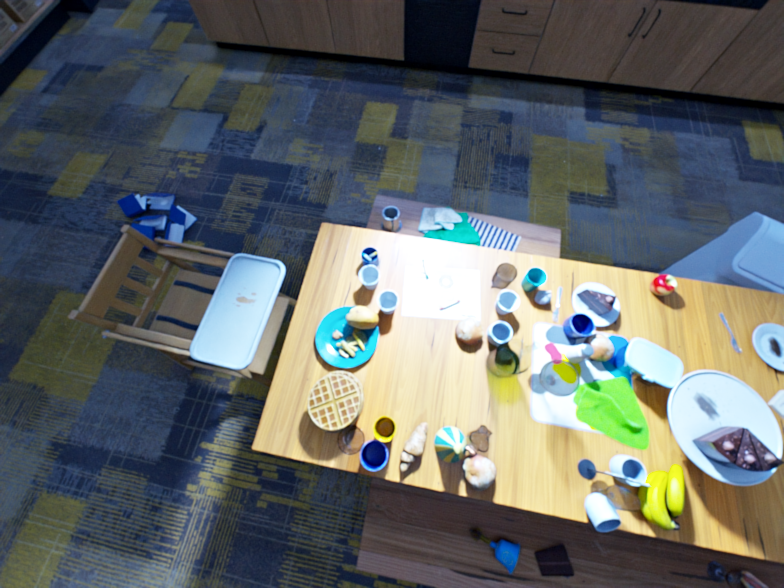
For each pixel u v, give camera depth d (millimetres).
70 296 2138
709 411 1023
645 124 2596
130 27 3214
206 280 1526
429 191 2392
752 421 1011
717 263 1511
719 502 1022
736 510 1013
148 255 2241
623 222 2262
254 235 2283
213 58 3005
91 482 1730
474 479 1018
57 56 3072
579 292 1250
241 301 1289
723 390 1047
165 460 1764
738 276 1443
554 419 1123
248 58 2994
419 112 2692
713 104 2666
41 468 1759
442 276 1332
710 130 2561
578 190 2370
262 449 1108
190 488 1712
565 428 1113
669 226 2243
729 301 1269
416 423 1129
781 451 972
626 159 2468
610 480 1052
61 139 2667
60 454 1784
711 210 2285
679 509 954
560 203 2331
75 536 1640
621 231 2236
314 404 1089
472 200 2355
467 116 2665
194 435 1808
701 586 1169
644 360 1098
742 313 1250
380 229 1758
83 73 2970
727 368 1175
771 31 2126
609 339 1222
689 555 1204
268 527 1641
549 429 1113
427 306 1285
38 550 1620
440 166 2477
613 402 1118
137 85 2891
